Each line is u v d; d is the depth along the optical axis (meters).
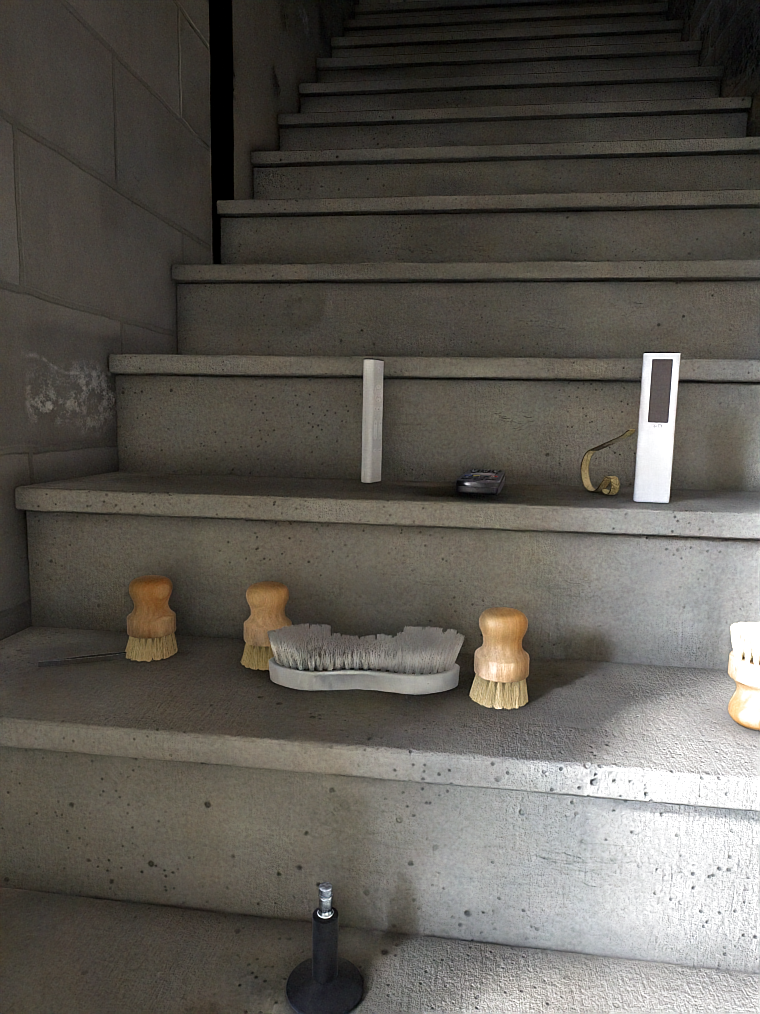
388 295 1.263
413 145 1.903
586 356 1.232
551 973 0.588
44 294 0.916
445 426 1.043
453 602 0.832
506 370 1.001
